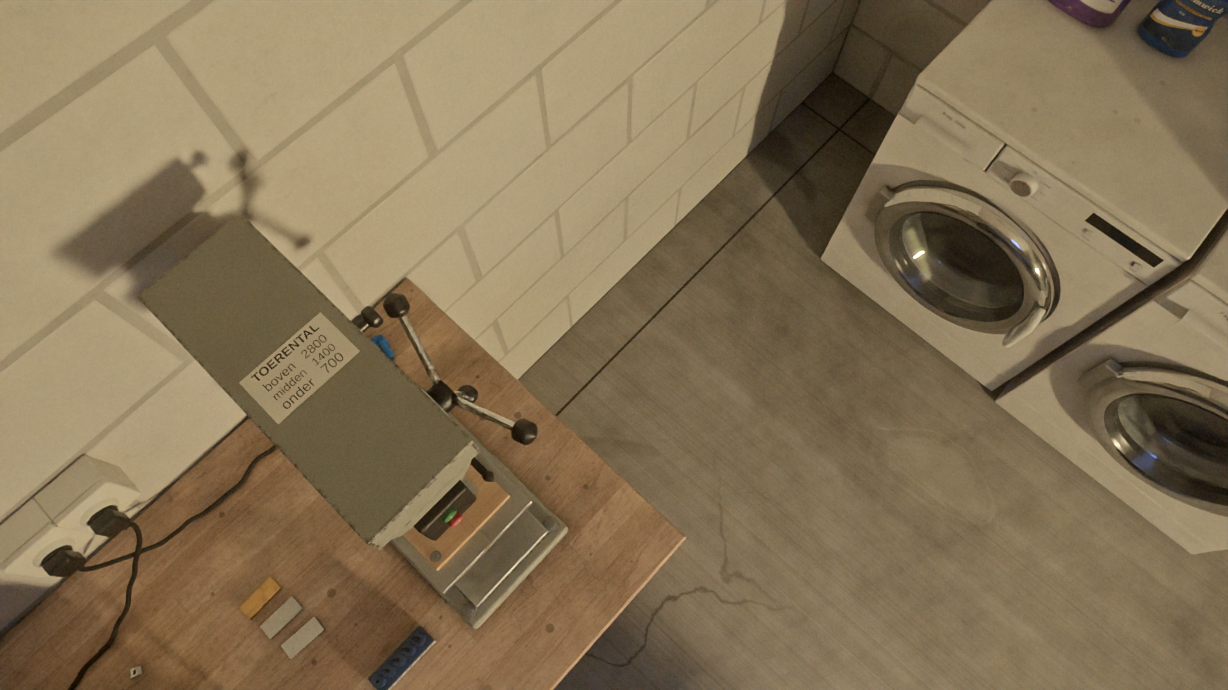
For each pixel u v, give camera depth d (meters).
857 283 2.342
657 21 1.494
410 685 1.167
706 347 2.313
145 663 1.179
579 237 1.914
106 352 0.978
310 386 0.772
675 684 1.990
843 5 2.283
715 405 2.250
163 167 0.861
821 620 2.042
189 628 1.197
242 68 0.852
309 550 1.237
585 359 2.301
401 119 1.113
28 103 0.705
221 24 0.798
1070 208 1.580
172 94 0.810
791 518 2.136
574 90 1.428
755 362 2.296
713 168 2.364
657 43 1.553
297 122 0.965
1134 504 2.104
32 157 0.741
